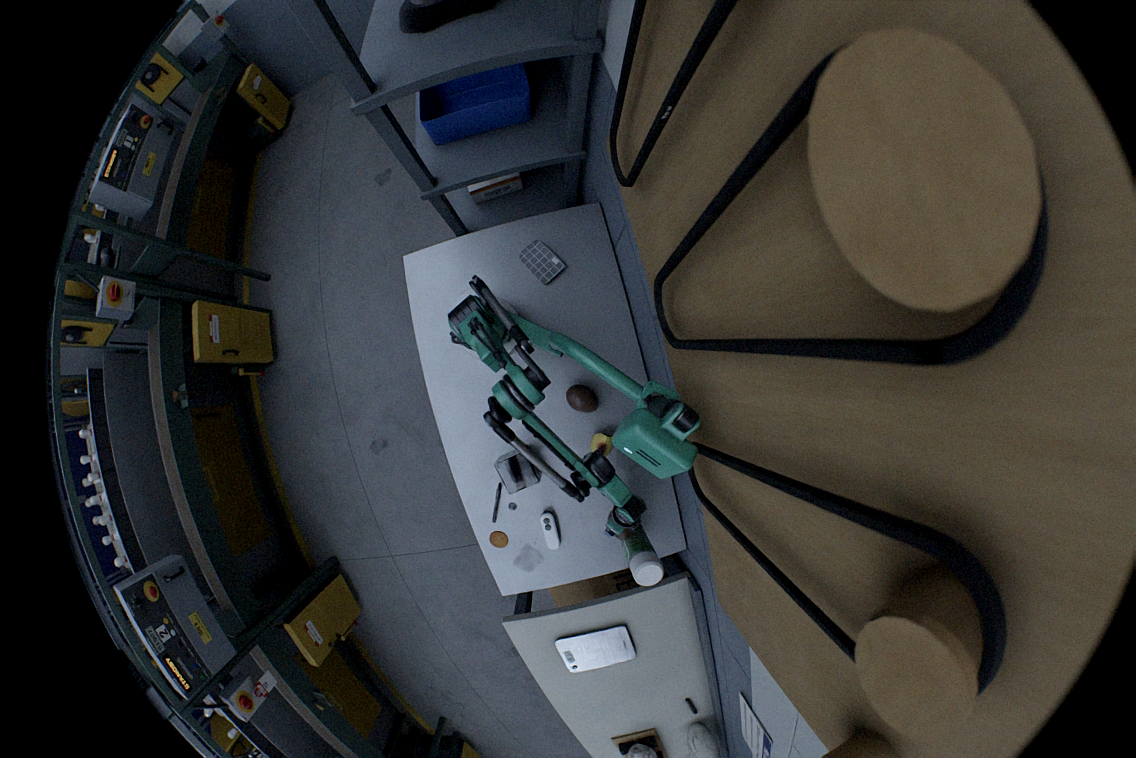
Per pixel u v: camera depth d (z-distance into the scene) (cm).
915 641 8.4
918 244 7.9
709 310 39.2
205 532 65.1
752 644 45.3
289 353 147.8
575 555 83.1
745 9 13.8
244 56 61.9
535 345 74.8
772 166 20.5
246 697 33.3
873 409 17.8
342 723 77.3
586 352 53.1
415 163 60.9
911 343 11.9
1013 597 5.8
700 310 41.7
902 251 8.7
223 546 72.8
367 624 153.1
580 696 85.8
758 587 40.7
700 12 17.9
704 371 45.6
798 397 26.1
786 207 20.9
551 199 114.8
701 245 36.1
